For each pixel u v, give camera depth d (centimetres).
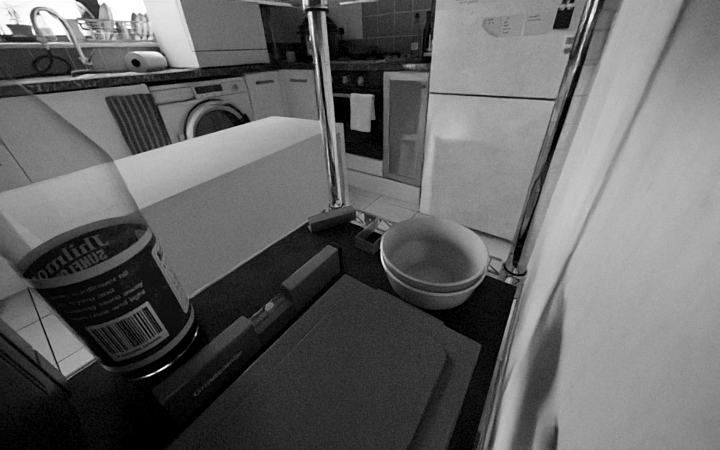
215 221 61.1
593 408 13.4
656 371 9.6
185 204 54.4
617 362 12.5
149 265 23.0
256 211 71.0
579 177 43.8
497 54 114.3
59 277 18.6
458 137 139.0
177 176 58.1
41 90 117.6
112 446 21.3
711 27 14.0
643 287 12.4
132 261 21.5
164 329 24.9
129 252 21.2
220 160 65.9
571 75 23.9
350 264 38.4
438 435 15.8
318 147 88.2
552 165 27.6
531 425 24.0
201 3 164.1
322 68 39.6
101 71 160.6
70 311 20.1
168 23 171.6
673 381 8.6
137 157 70.0
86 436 20.7
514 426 31.4
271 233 77.7
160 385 21.4
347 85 183.9
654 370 9.7
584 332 18.2
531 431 23.4
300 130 88.3
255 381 18.7
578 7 94.8
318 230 45.5
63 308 19.9
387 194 203.4
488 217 148.2
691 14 17.4
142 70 156.2
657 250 12.2
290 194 81.2
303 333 21.7
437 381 18.3
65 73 156.7
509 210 139.8
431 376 18.3
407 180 188.6
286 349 20.6
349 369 18.9
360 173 210.3
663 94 17.8
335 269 36.0
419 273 33.8
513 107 119.1
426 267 34.7
